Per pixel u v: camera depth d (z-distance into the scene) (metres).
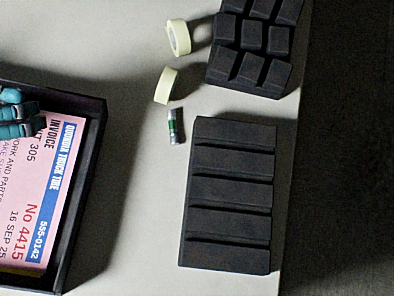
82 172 0.695
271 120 0.757
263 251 0.658
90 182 0.685
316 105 1.910
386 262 1.760
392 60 2.007
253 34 0.741
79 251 0.667
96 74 0.745
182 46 0.728
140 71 0.755
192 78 0.762
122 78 0.748
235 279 0.680
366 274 1.739
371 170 1.857
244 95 0.764
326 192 1.810
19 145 0.688
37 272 0.645
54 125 0.702
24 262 0.645
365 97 1.945
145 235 0.683
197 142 0.702
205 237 0.664
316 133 1.875
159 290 0.664
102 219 0.683
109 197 0.693
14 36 0.747
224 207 0.679
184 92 0.753
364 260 1.753
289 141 0.750
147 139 0.724
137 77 0.751
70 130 0.703
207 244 0.651
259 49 0.745
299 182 1.809
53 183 0.678
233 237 0.668
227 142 0.708
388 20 2.060
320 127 1.885
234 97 0.761
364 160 1.865
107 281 0.660
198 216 0.661
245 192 0.679
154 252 0.678
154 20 0.784
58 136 0.698
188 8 0.797
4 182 0.671
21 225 0.658
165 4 0.794
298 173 1.819
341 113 1.912
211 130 0.700
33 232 0.657
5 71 0.729
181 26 0.724
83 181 0.635
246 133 0.705
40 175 0.679
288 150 0.745
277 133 0.751
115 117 0.728
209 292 0.671
